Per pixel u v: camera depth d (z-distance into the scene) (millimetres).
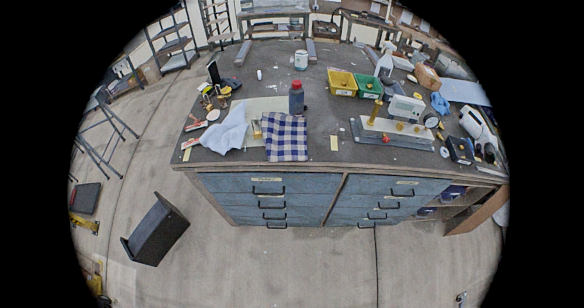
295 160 682
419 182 787
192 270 1382
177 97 2279
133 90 2601
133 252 1175
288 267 1406
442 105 859
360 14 1812
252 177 792
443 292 1231
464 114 711
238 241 1487
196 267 1393
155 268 1367
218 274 1378
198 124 752
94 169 1840
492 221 1466
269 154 674
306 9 1827
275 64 967
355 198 961
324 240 1487
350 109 800
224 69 968
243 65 976
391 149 711
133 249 1185
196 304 1268
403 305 1235
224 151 676
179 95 2296
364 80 876
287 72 925
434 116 611
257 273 1387
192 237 1494
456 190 1038
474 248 1364
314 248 1463
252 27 2253
